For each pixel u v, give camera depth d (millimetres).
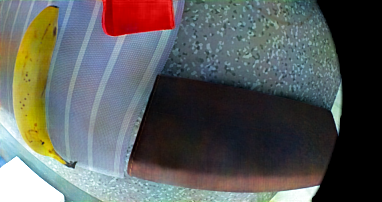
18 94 114
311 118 83
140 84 128
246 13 98
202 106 95
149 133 85
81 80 138
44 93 137
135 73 126
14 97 116
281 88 105
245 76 110
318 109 87
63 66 140
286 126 82
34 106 125
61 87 146
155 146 81
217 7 102
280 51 98
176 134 85
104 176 165
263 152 74
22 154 1715
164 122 89
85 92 140
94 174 167
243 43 105
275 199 618
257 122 86
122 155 149
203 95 100
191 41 113
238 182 67
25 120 124
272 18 93
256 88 110
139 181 155
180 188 148
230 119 89
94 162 160
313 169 59
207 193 143
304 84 98
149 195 159
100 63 130
